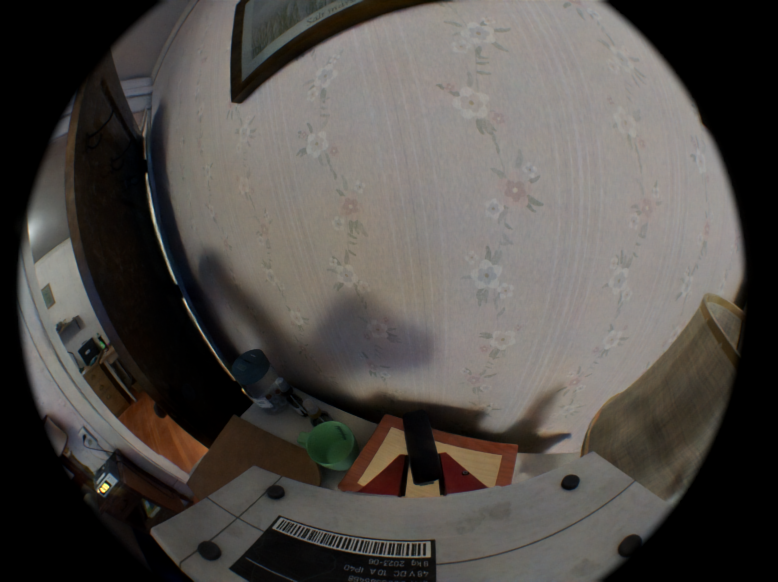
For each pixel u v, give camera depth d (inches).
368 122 6.54
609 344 6.17
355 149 7.34
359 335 12.71
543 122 4.07
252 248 13.12
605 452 2.26
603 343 6.35
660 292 3.57
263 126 8.01
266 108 7.36
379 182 7.75
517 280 7.38
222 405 24.80
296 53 4.98
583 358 7.23
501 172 5.77
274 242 11.83
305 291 12.77
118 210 9.26
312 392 21.47
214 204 12.92
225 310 21.82
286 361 19.93
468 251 7.73
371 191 8.07
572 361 7.62
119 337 7.04
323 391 19.85
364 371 14.57
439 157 6.40
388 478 2.72
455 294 8.86
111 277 7.79
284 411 16.69
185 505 13.90
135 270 13.19
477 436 14.02
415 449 2.87
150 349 12.12
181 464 24.84
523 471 8.07
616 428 2.44
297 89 6.39
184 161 12.39
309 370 18.47
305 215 9.93
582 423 8.93
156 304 17.50
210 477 8.61
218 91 7.25
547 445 11.58
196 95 7.78
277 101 6.99
